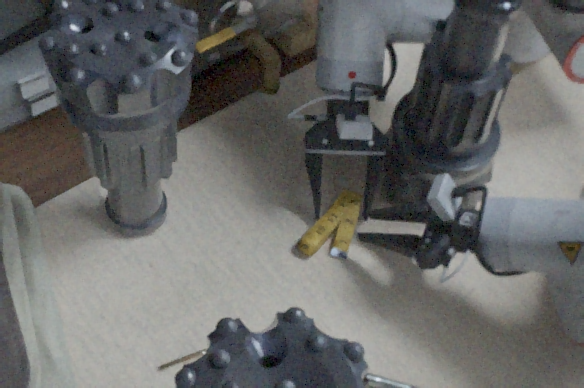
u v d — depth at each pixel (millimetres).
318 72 1057
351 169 1162
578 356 998
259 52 1135
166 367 1014
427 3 1029
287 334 684
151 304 1064
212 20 1156
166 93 874
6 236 1078
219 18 1153
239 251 1100
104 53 854
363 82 1029
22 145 1213
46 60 866
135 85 830
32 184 1177
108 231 1123
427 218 1028
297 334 684
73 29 885
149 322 1051
